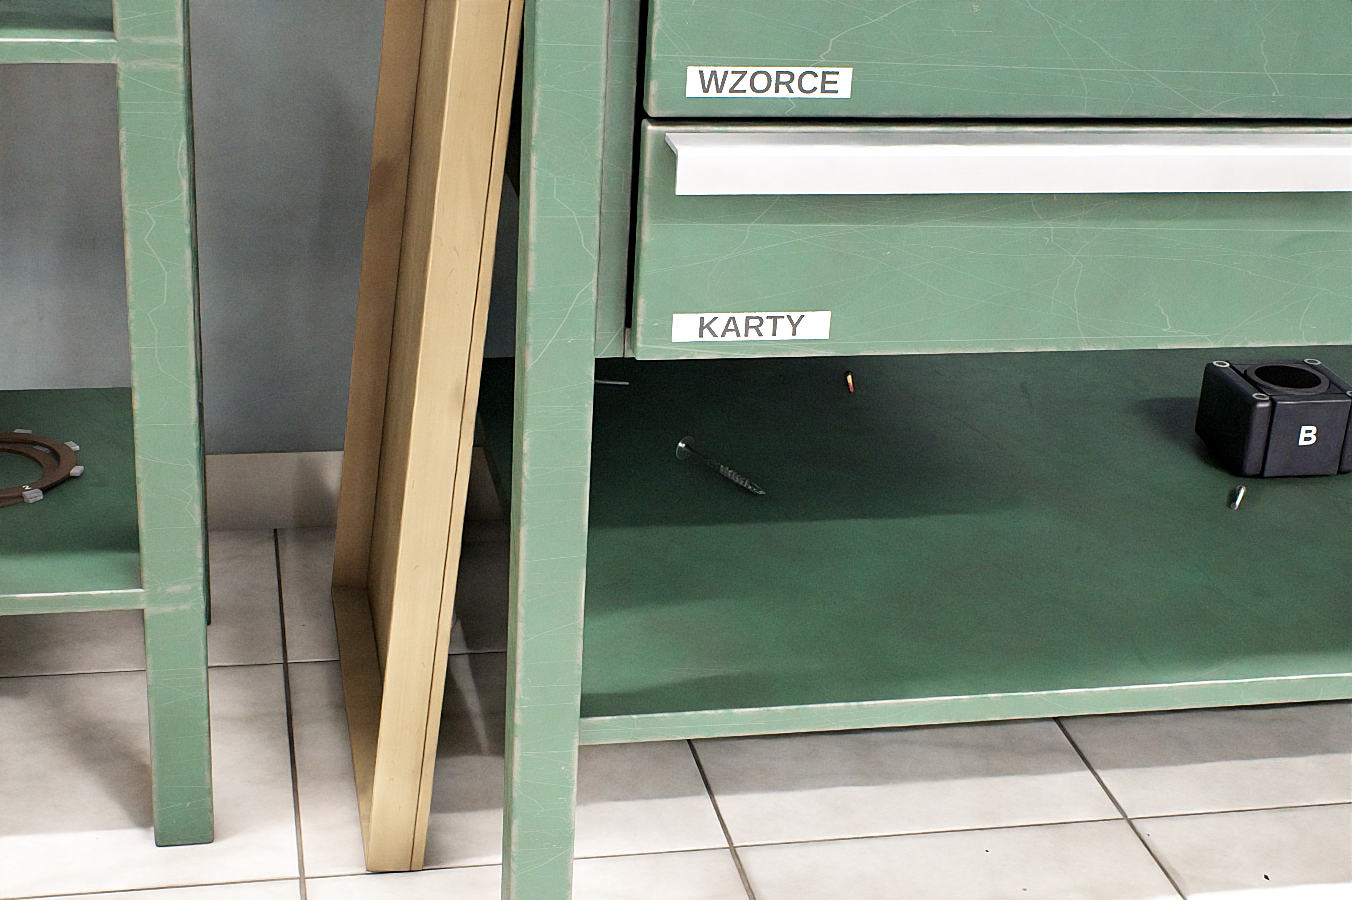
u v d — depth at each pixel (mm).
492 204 1265
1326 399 1674
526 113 1134
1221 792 1597
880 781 1584
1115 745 1652
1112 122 1182
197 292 1631
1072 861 1501
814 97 1131
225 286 1827
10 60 1223
